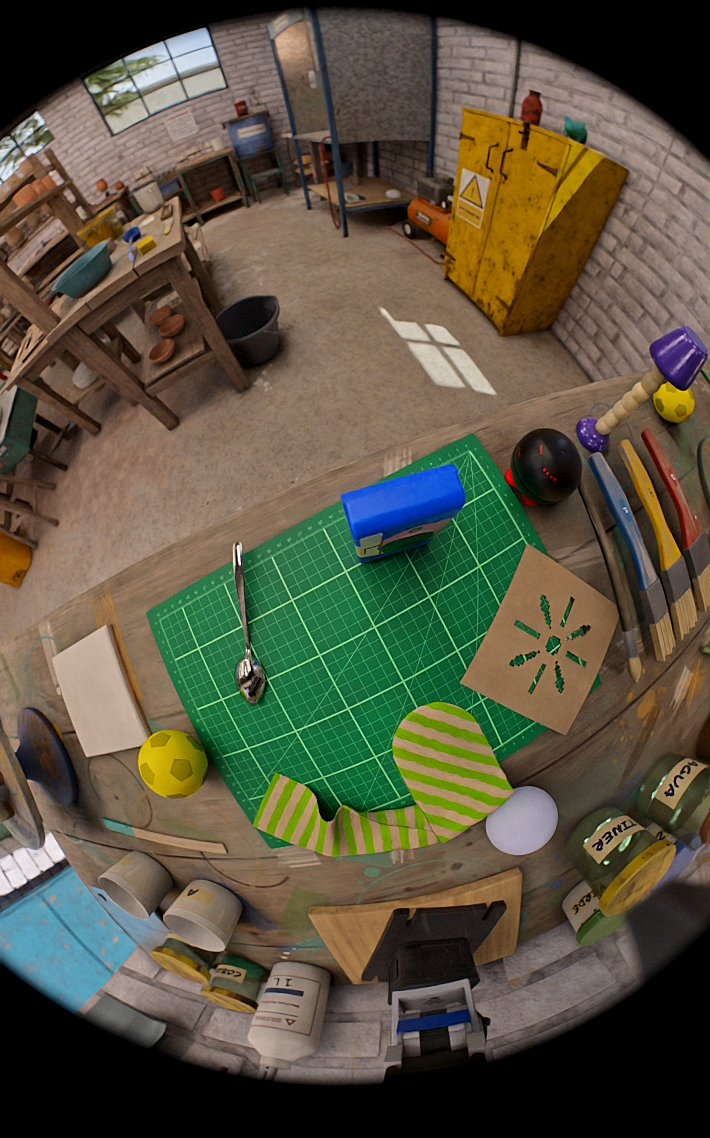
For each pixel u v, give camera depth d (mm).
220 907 160
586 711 198
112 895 137
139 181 1157
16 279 305
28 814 127
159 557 267
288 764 218
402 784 205
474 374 1203
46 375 1702
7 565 1145
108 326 1137
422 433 1174
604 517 227
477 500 241
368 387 1239
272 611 243
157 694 243
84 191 950
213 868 200
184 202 1766
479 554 233
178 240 518
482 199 680
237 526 263
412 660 224
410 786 201
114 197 1058
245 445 1249
